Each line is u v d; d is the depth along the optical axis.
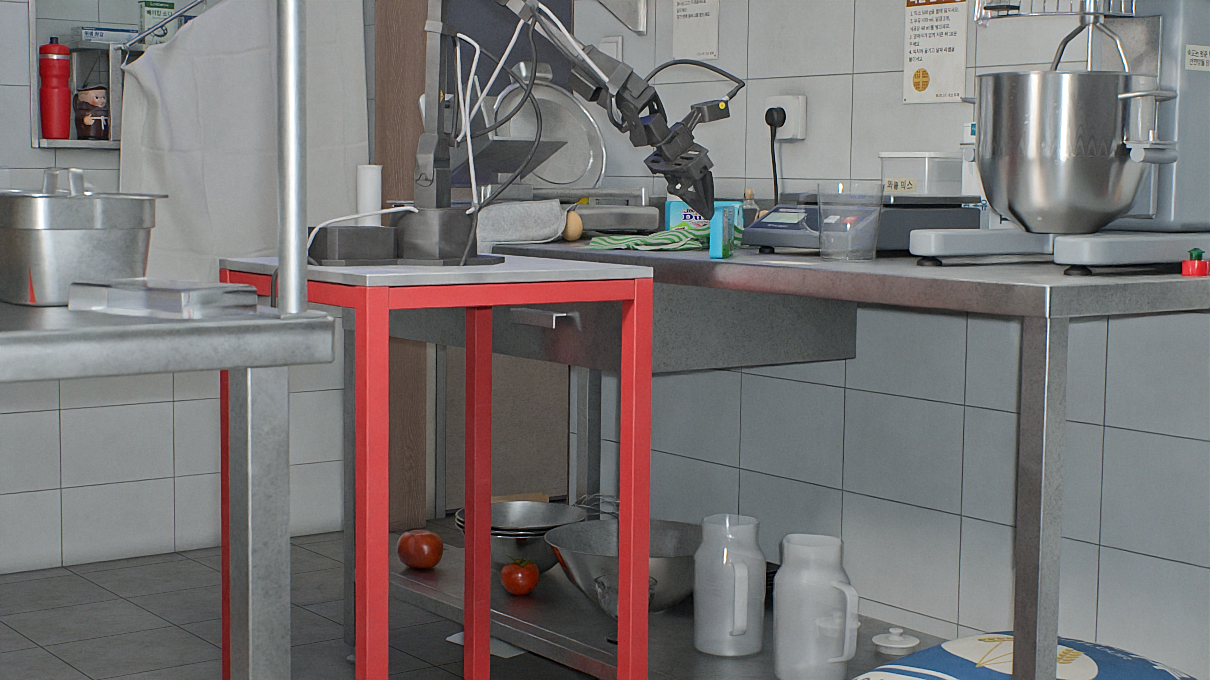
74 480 4.411
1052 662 2.182
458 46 2.630
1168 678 2.539
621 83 2.509
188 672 3.498
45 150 4.300
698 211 2.617
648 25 3.792
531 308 2.954
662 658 2.915
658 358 2.787
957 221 2.810
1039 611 2.159
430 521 5.032
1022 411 2.164
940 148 3.145
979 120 2.451
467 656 2.974
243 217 4.511
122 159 4.321
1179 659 2.795
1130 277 2.257
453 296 2.364
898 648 2.953
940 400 3.172
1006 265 2.530
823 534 3.430
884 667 2.572
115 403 4.460
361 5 4.688
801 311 2.969
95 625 3.849
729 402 3.636
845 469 3.373
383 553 2.331
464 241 2.569
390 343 4.828
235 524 1.517
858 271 2.325
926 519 3.212
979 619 3.122
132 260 1.604
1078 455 2.933
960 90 3.098
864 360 3.320
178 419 4.567
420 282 2.331
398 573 3.507
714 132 3.635
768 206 3.455
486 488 2.944
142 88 4.305
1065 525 2.961
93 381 4.420
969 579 3.136
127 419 4.483
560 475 5.348
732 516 3.645
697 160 2.514
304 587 4.219
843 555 3.389
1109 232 2.517
